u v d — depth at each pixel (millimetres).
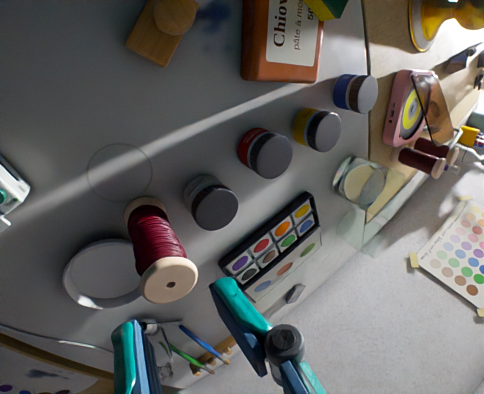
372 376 386
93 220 204
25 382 304
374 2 246
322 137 248
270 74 196
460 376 314
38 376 313
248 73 195
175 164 222
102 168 189
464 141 647
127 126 184
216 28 180
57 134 159
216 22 178
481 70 573
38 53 129
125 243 210
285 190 320
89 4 130
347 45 257
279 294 462
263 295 410
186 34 172
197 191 218
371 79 246
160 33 147
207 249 296
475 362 317
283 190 318
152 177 216
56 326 232
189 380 464
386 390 357
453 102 527
